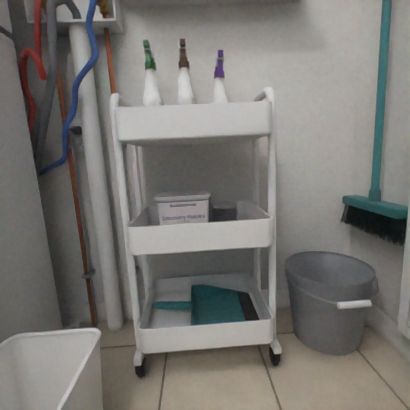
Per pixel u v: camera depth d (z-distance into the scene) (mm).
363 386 690
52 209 950
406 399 648
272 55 894
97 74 876
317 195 993
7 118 697
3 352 574
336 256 957
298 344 853
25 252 737
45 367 616
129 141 614
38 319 778
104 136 913
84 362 507
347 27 891
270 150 671
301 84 917
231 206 842
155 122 595
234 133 609
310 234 1020
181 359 816
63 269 993
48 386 622
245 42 883
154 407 662
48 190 937
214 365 785
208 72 893
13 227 695
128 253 699
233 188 971
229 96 911
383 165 827
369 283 743
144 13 851
